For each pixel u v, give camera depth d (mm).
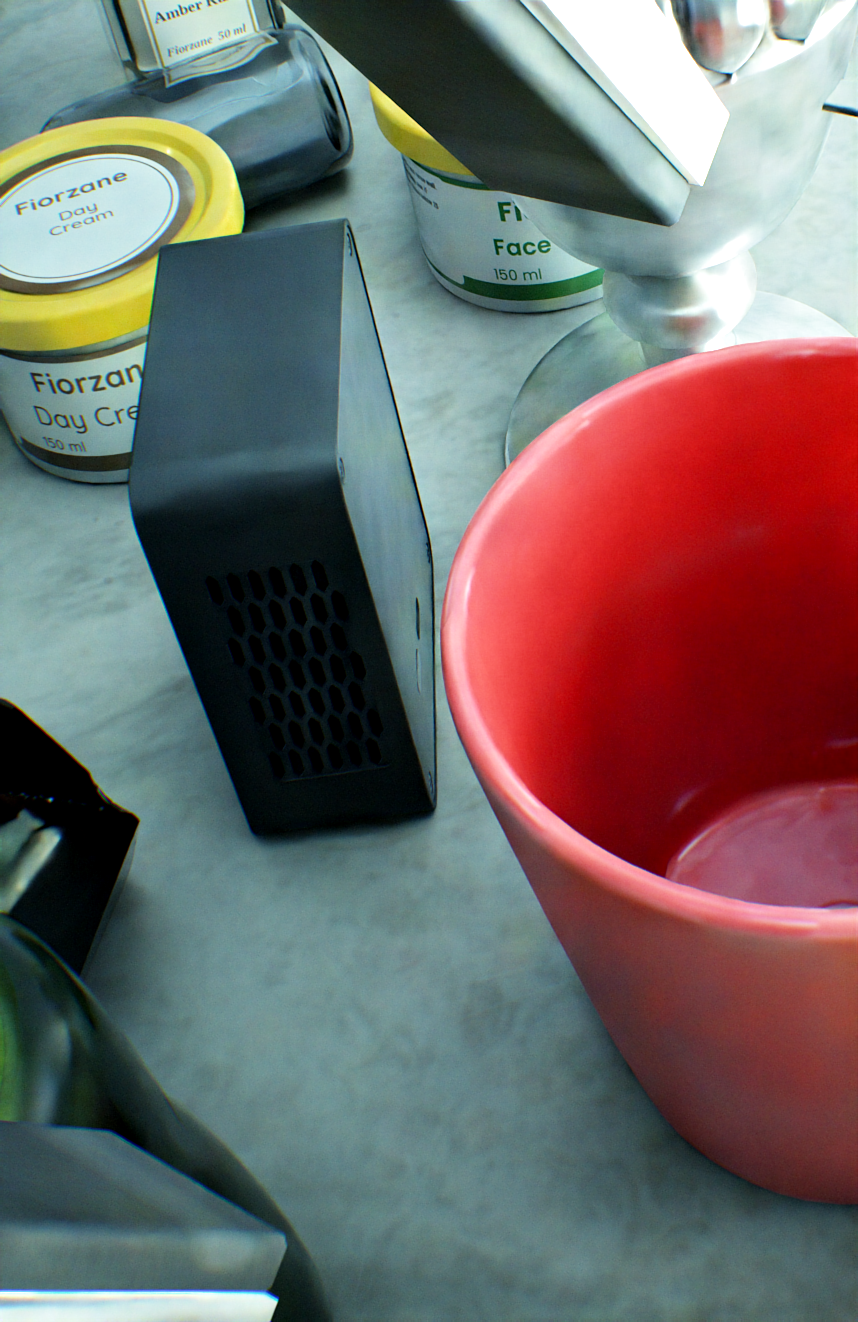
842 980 255
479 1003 357
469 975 361
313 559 338
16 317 428
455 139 81
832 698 362
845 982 256
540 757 316
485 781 271
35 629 435
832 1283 315
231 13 551
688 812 364
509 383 473
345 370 351
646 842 357
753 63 345
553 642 322
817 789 371
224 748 366
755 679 358
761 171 368
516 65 70
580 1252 323
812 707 363
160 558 335
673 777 359
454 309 495
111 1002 366
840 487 337
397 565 381
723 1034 275
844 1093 283
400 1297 321
